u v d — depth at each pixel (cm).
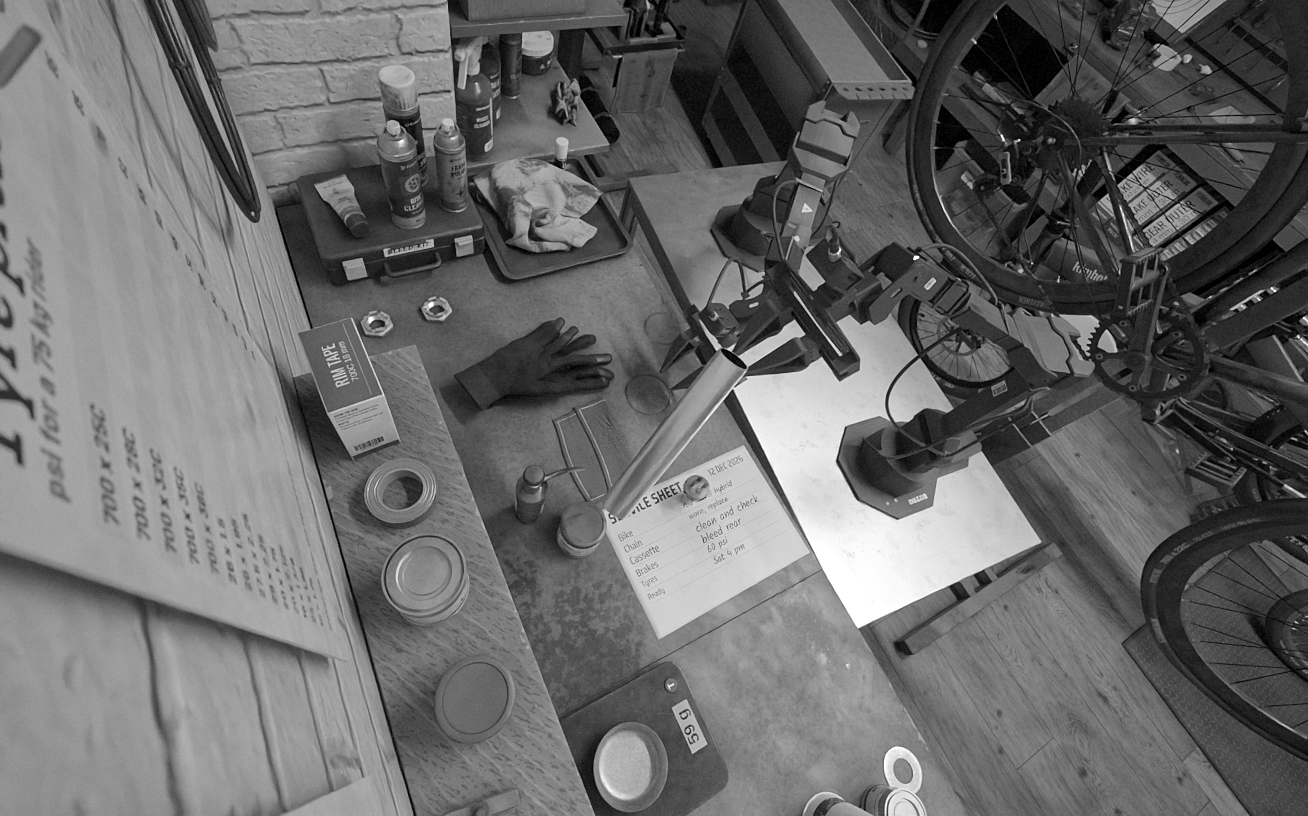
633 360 108.4
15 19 18.6
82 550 12.5
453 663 49.2
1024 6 242.4
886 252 65.6
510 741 47.4
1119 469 246.4
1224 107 222.1
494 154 128.8
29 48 12.9
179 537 17.4
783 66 223.8
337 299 101.9
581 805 46.3
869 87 205.3
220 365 28.5
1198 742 194.8
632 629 85.7
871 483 113.3
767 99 268.3
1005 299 127.9
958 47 118.7
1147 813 180.9
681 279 130.2
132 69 36.9
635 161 277.1
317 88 96.2
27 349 13.1
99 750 12.4
